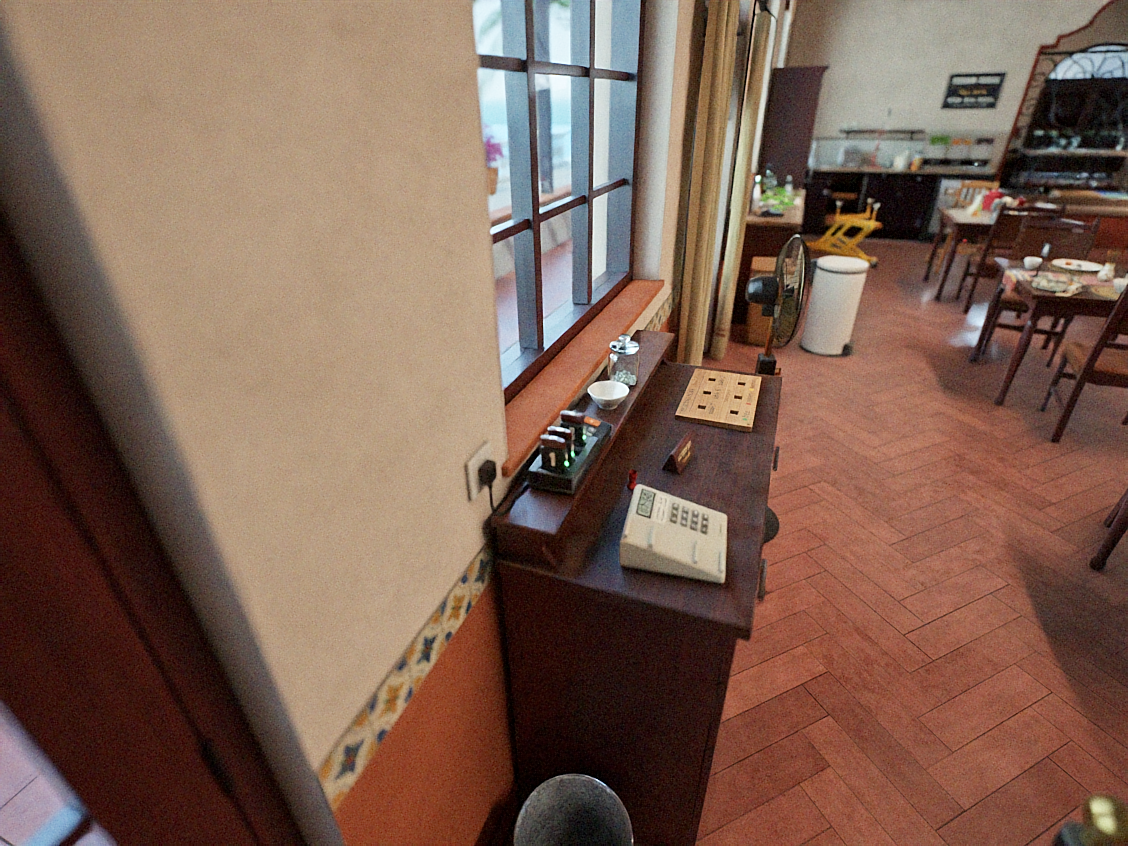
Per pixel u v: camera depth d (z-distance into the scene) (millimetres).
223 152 489
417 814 1058
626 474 1391
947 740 1790
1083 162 9403
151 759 623
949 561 2475
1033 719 1846
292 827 867
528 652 1277
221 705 701
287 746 744
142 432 511
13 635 482
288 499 627
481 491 1062
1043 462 3129
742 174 3743
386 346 741
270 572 620
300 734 710
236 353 535
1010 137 7332
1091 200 7208
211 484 533
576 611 1153
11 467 461
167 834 659
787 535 2636
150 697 610
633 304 2040
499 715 1389
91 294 443
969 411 3643
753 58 3449
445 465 937
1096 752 1751
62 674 523
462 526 1033
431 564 950
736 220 3887
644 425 1599
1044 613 2221
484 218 921
